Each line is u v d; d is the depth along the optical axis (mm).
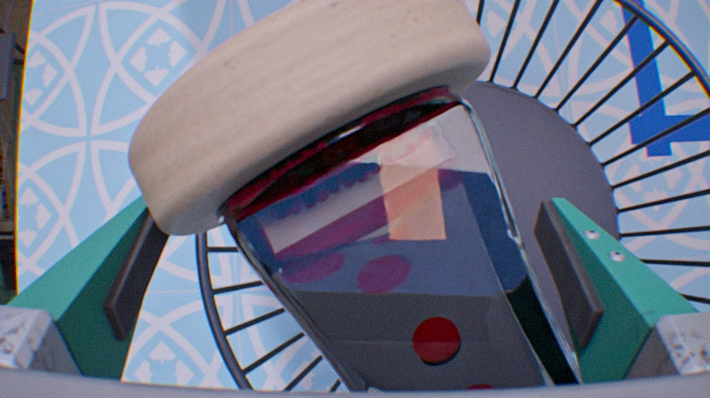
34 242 334
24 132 344
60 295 70
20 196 339
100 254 81
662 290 73
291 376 309
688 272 292
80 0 351
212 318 212
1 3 1312
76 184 335
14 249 980
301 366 309
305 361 309
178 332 318
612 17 313
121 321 82
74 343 69
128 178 332
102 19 347
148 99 336
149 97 336
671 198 249
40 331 59
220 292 224
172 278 322
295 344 311
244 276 318
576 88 279
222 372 313
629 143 304
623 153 278
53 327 62
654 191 299
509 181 303
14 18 1303
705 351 56
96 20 348
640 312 68
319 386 307
